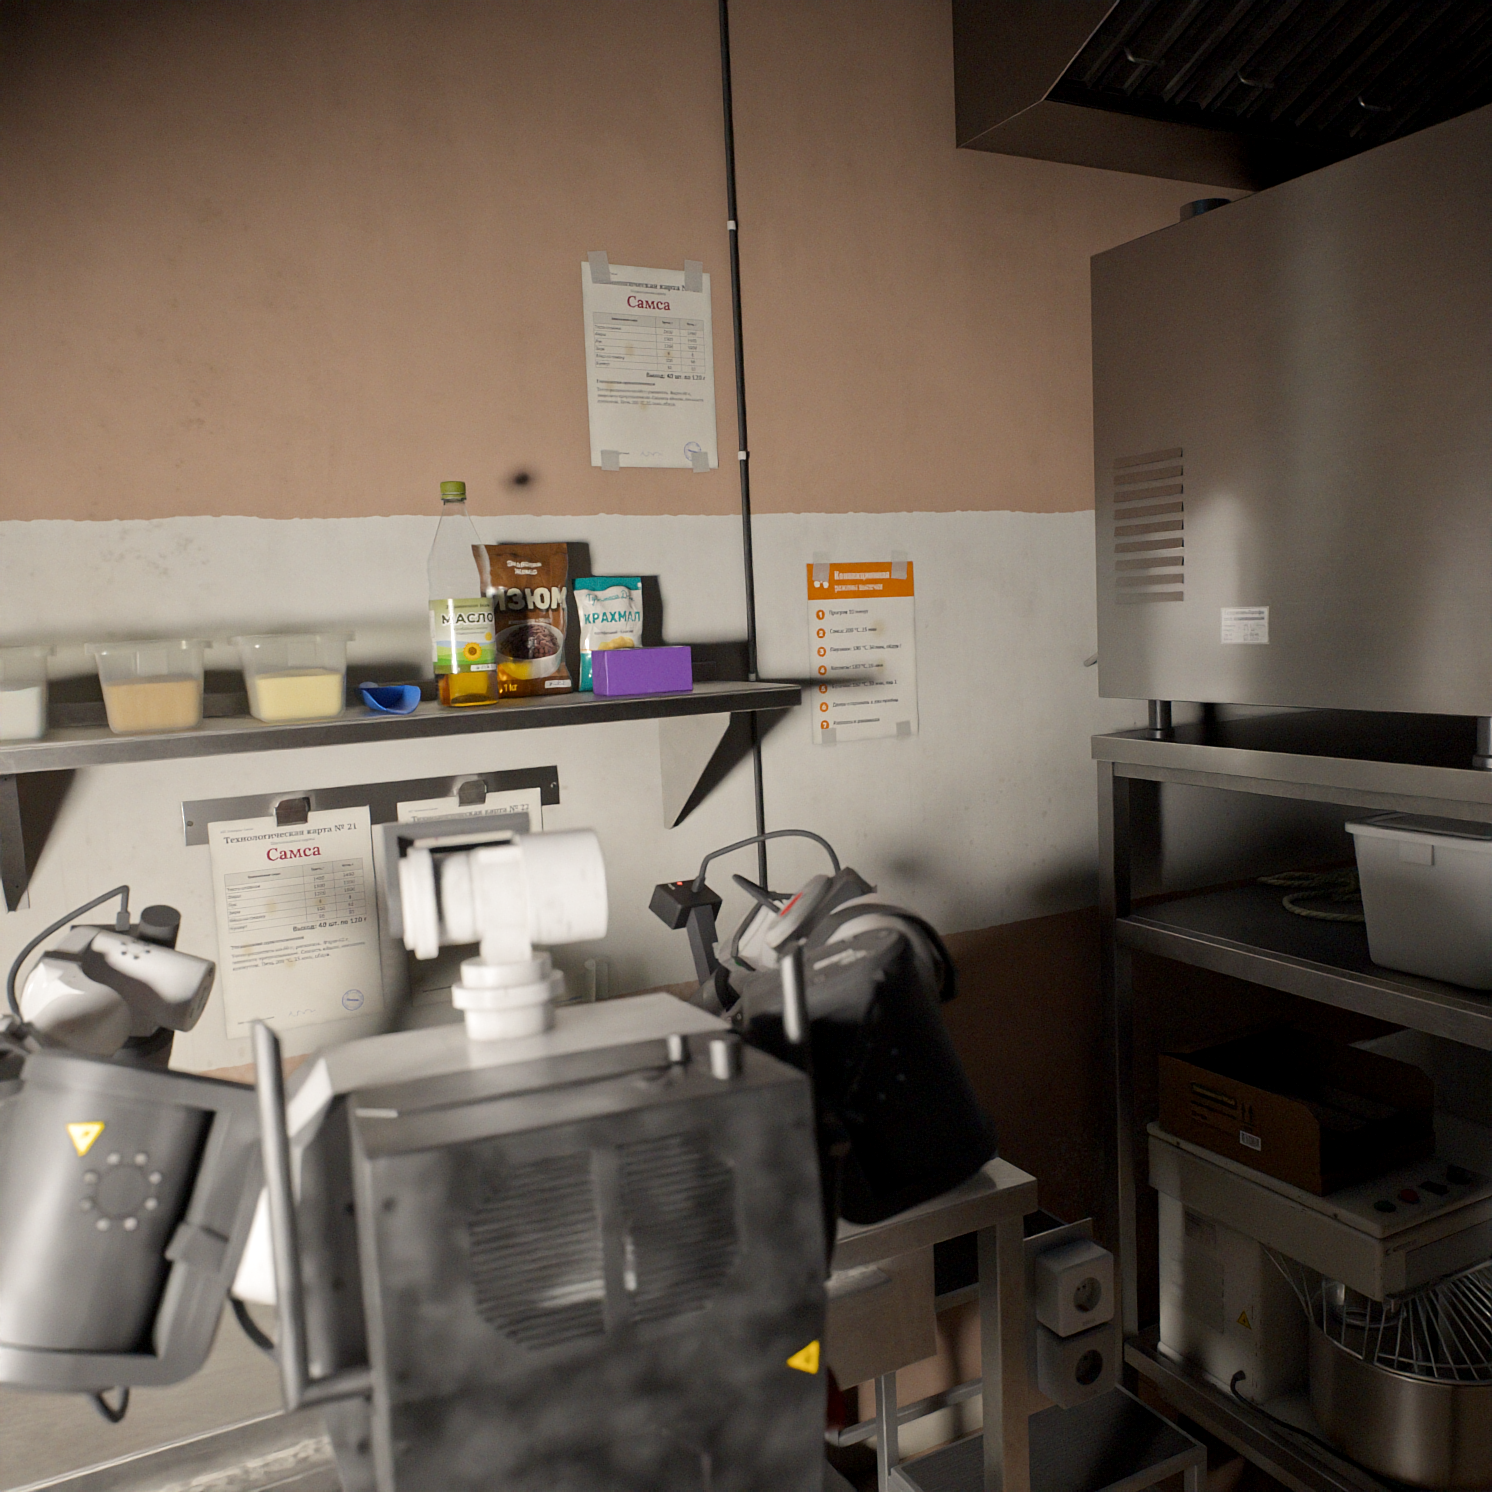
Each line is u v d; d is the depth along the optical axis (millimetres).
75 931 1105
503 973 729
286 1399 593
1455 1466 1887
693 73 1968
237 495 1716
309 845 1784
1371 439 1729
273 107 1703
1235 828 2613
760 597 2083
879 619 2188
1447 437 1634
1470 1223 2014
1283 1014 2717
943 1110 775
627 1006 795
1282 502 1864
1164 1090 2283
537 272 1880
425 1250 531
